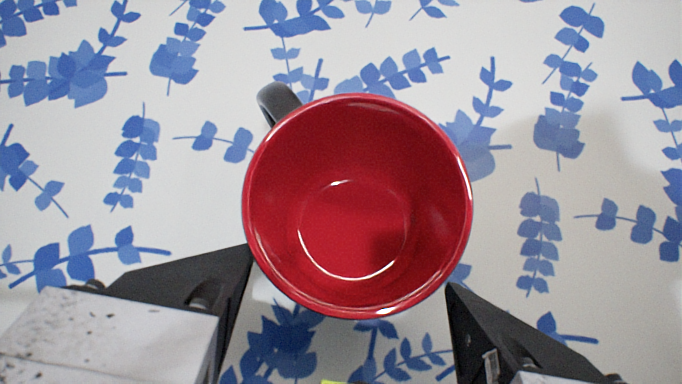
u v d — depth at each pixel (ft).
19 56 0.849
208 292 0.415
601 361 0.725
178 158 0.802
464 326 0.501
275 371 0.720
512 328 0.472
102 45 0.855
